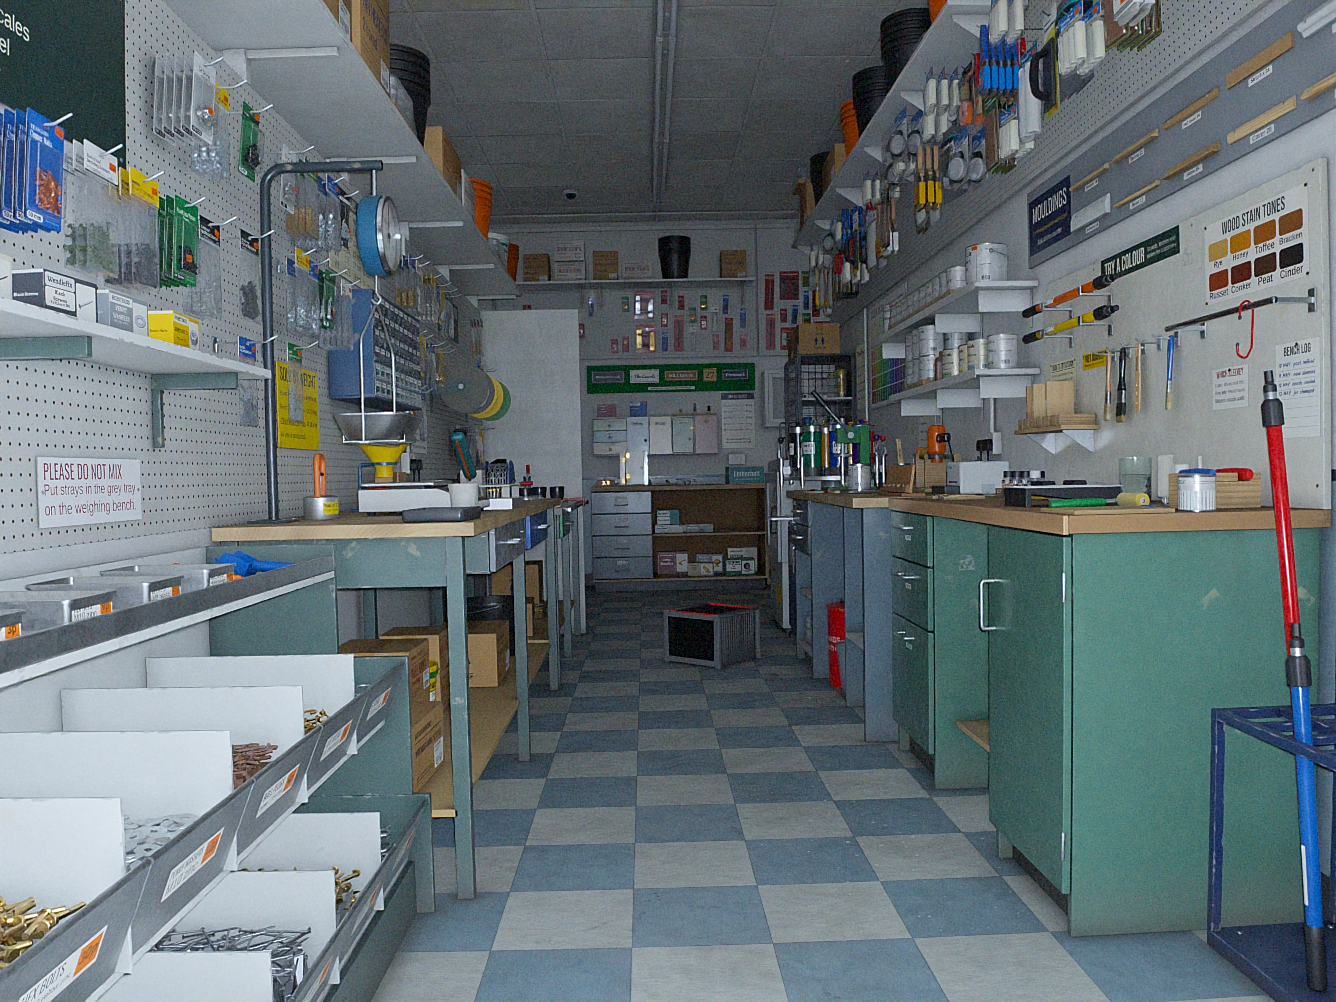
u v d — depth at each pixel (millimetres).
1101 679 2038
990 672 2485
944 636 3040
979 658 3044
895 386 5615
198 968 1363
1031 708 2217
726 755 3489
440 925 2189
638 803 2996
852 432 5063
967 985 1877
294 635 2228
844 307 6944
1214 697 2044
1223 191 2388
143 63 1983
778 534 6087
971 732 2902
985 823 2748
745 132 6568
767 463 8969
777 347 8915
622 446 8703
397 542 2304
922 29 4377
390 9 4699
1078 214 3162
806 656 5207
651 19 4887
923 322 4423
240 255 2480
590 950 2062
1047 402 3204
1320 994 1717
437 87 5681
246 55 2522
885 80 5004
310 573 2066
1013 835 2337
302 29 2422
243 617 2225
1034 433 3388
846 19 4921
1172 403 2624
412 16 4771
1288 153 2132
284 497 2764
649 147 6847
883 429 5975
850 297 6223
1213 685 2043
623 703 4320
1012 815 2343
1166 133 2622
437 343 4888
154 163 2032
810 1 4717
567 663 5269
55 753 1349
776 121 6378
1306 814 1728
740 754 3497
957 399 4194
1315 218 2021
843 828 2743
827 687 4548
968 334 4305
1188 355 2537
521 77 5576
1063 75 2876
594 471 8945
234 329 2439
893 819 2803
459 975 1963
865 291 6276
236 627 2226
